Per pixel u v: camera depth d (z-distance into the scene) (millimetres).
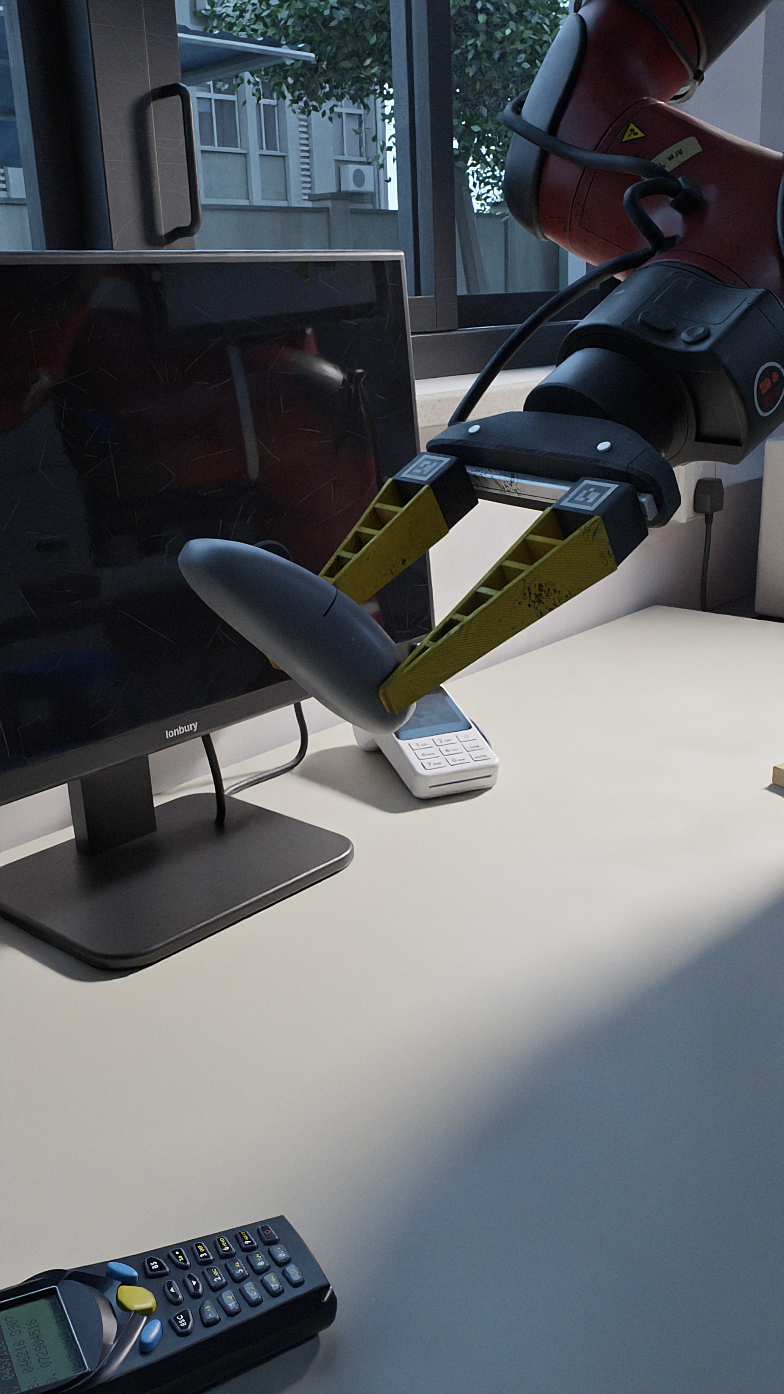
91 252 759
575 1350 486
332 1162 598
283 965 778
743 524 1789
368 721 487
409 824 977
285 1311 482
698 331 535
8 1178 596
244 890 852
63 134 1103
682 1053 672
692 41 663
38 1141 622
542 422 555
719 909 825
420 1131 618
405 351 968
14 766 756
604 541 495
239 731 1135
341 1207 568
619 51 641
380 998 736
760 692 1257
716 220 584
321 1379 478
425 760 1025
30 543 748
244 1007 733
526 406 571
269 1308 479
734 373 525
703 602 1615
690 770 1063
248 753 1148
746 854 902
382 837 956
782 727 1156
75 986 763
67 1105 649
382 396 955
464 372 1500
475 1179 583
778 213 580
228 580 459
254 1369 484
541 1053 677
